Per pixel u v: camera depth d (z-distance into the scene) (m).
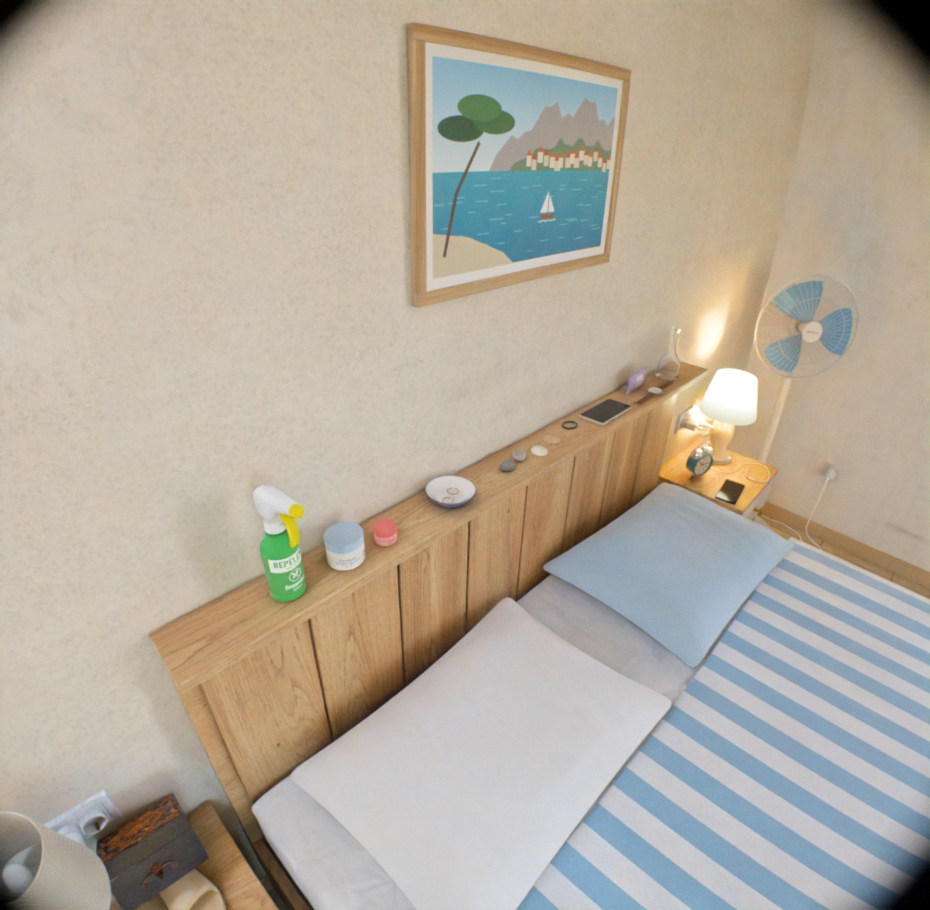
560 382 1.323
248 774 0.955
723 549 1.423
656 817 0.942
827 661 1.233
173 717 0.855
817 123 1.884
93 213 0.534
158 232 0.589
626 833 0.919
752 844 0.885
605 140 1.080
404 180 0.797
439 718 0.996
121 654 0.747
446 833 0.823
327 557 0.888
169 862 0.752
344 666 1.039
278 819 0.949
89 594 0.683
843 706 1.122
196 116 0.567
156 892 0.729
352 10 0.637
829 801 0.939
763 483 1.953
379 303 0.850
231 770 0.934
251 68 0.586
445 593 1.201
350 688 1.080
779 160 1.868
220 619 0.792
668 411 1.761
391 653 1.137
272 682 0.913
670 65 1.165
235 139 0.608
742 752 1.045
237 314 0.695
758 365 2.408
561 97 0.943
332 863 0.883
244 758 0.931
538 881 0.853
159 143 0.552
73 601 0.669
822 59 1.774
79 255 0.540
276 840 0.924
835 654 1.250
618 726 1.003
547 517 1.419
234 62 0.571
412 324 0.915
